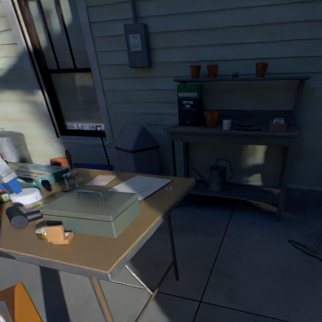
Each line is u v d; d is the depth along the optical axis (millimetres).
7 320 436
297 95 1994
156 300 1409
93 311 1339
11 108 2999
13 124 3133
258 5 1823
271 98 2138
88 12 2178
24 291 530
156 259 1756
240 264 1702
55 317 1304
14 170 1132
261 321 1278
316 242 1948
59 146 3129
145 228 737
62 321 1281
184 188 1045
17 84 2792
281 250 1851
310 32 1827
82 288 1498
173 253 1399
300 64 1951
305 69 1957
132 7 2016
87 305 1377
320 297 1426
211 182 2365
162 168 2857
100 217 649
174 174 2307
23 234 708
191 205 2598
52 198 951
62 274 1614
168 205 887
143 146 2339
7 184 512
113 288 1497
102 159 3028
